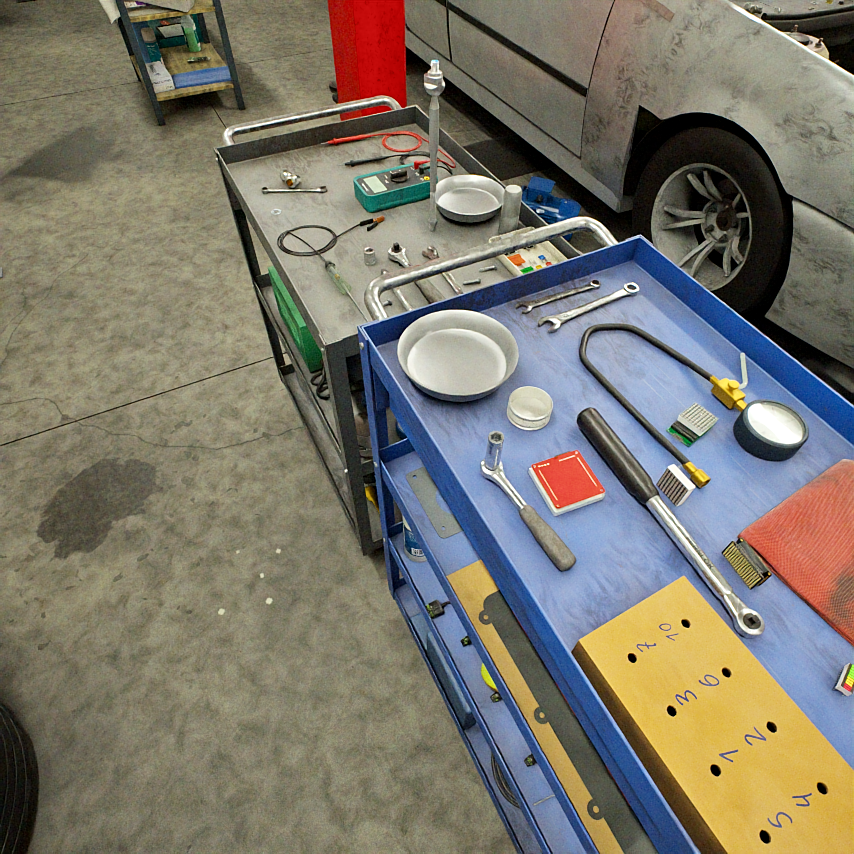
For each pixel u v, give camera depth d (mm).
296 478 1748
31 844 1186
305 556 1589
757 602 550
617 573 567
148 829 1204
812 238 1607
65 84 3498
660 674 465
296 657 1422
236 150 1279
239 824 1210
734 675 465
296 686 1380
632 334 781
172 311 2217
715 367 744
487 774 1159
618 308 815
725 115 1696
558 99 2322
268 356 2070
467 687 1007
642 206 2148
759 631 519
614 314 807
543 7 2219
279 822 1213
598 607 546
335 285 1031
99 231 2543
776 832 400
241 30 4088
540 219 1097
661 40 1826
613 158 2180
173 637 1450
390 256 1068
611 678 462
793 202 1621
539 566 571
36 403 1924
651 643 480
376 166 1294
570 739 713
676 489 605
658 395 713
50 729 1318
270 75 3606
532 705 738
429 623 1054
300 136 1321
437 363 726
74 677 1389
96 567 1564
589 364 733
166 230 2552
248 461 1785
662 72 1848
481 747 1189
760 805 410
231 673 1397
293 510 1679
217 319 2191
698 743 434
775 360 719
